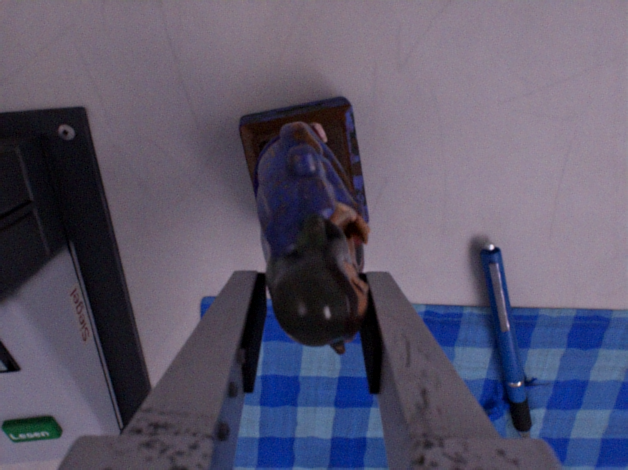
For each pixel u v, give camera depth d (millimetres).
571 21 203
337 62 203
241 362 86
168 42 195
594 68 211
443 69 207
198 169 215
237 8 192
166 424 67
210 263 232
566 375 272
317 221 100
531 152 223
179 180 216
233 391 78
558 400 279
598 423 288
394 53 203
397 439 74
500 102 214
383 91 208
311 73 203
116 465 57
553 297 254
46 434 214
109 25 191
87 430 222
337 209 113
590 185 232
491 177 226
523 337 260
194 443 60
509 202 232
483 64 207
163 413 69
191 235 226
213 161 214
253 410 266
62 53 194
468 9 199
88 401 216
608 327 262
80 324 214
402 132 216
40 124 199
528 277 248
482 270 245
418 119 214
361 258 133
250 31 196
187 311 241
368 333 96
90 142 204
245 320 97
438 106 212
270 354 253
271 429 271
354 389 265
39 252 186
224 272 235
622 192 234
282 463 278
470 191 228
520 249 242
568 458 293
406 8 197
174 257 230
